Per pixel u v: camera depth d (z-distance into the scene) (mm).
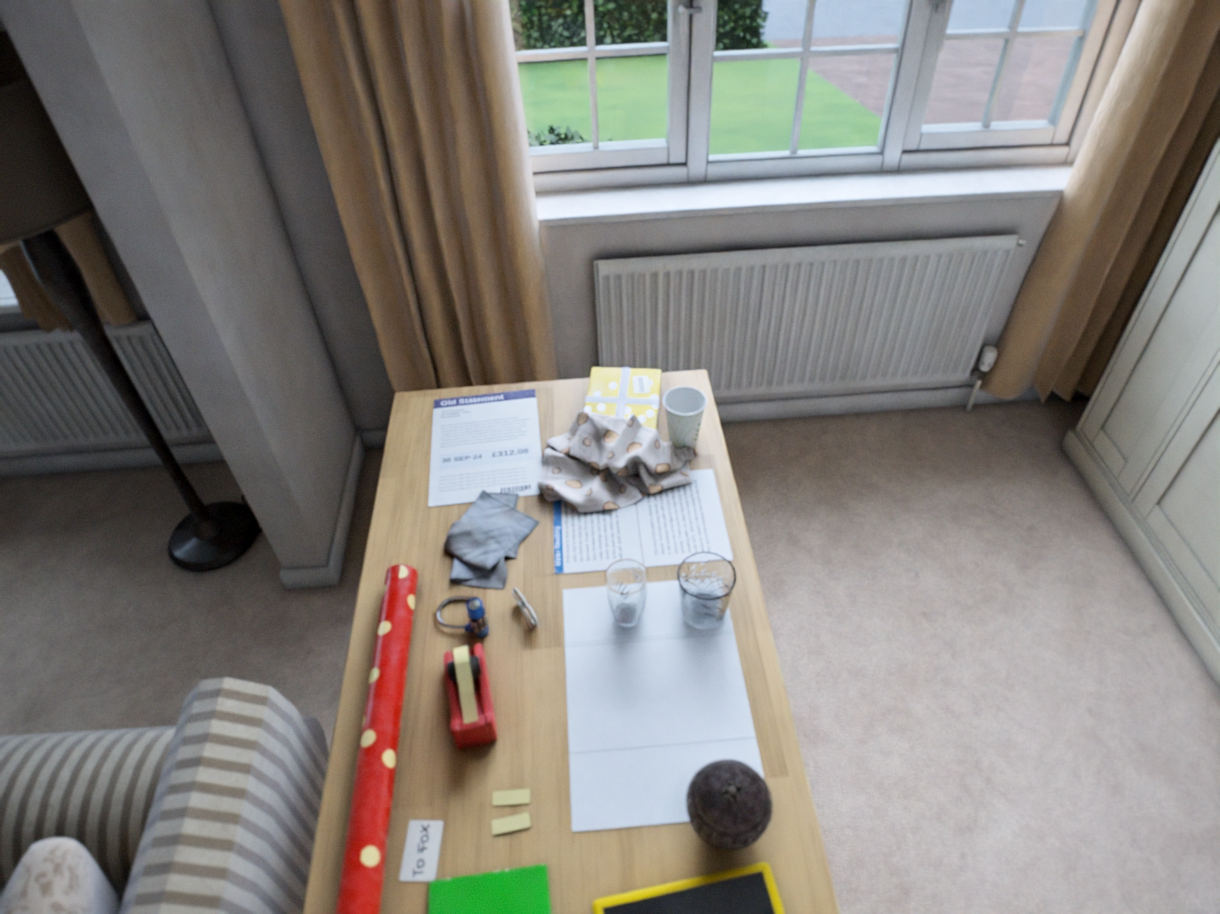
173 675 2024
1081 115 2126
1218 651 1884
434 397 1638
